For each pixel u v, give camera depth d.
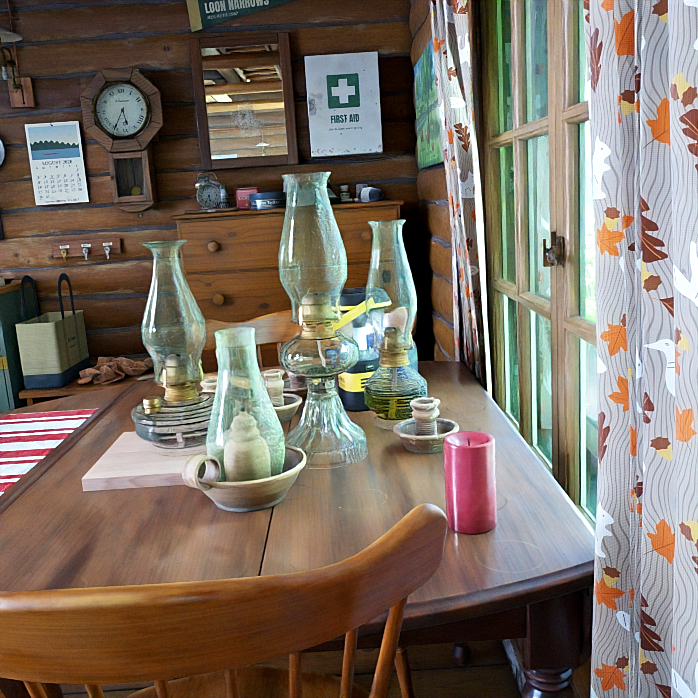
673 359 0.614
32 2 3.118
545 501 0.980
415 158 3.267
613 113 0.654
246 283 2.898
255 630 0.601
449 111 1.635
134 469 1.145
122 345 3.407
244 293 2.905
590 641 0.919
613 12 0.638
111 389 1.759
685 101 0.544
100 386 3.028
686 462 0.603
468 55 1.466
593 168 0.686
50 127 3.200
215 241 2.838
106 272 3.340
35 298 3.204
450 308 2.501
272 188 3.286
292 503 1.028
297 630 0.617
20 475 1.209
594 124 0.675
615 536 0.725
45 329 3.005
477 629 0.934
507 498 0.998
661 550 0.649
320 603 0.618
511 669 1.814
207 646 0.594
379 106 3.081
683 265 0.575
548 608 0.921
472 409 1.410
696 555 0.606
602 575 0.740
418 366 1.786
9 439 1.411
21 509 1.070
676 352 0.598
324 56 3.039
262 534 0.938
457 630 0.934
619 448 0.708
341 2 3.134
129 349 3.412
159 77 3.184
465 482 0.886
